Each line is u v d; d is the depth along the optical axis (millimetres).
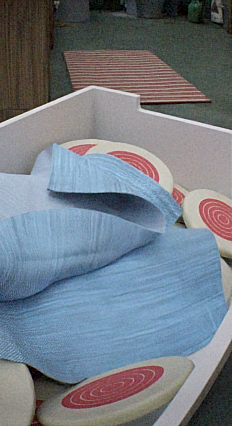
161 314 302
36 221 301
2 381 177
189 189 501
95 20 2419
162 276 313
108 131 547
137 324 291
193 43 1750
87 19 2381
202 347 293
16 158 440
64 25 2148
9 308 270
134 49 1574
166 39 1819
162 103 958
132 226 308
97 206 339
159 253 318
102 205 342
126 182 387
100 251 303
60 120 493
